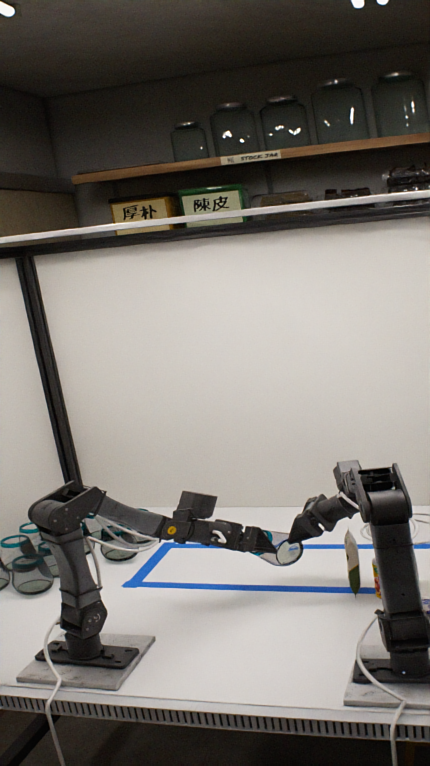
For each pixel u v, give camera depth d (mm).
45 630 1764
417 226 2124
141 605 1848
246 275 2286
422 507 2303
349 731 1323
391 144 2706
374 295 2202
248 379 2365
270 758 2241
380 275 2184
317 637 1612
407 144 2696
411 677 1380
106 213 3308
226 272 2300
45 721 2233
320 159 3053
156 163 2951
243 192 2942
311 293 2249
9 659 1643
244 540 1759
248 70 3030
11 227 2798
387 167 3003
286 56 2919
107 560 2148
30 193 2956
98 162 3261
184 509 1725
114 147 3230
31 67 2698
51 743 2418
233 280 2300
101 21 2232
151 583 1968
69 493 1582
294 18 2394
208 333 2362
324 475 2377
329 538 2144
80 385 2521
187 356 2398
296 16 2373
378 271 2182
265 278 2273
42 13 2095
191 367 2404
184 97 3113
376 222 2150
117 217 3041
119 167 2981
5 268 2375
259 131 3080
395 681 1387
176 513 1750
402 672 1388
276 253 2246
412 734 1289
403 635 1382
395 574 1402
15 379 2374
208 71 3060
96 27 2289
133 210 3017
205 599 1847
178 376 2423
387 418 2281
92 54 2608
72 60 2662
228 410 2407
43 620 1816
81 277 2426
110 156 3243
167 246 2328
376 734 1307
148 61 2793
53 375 2500
